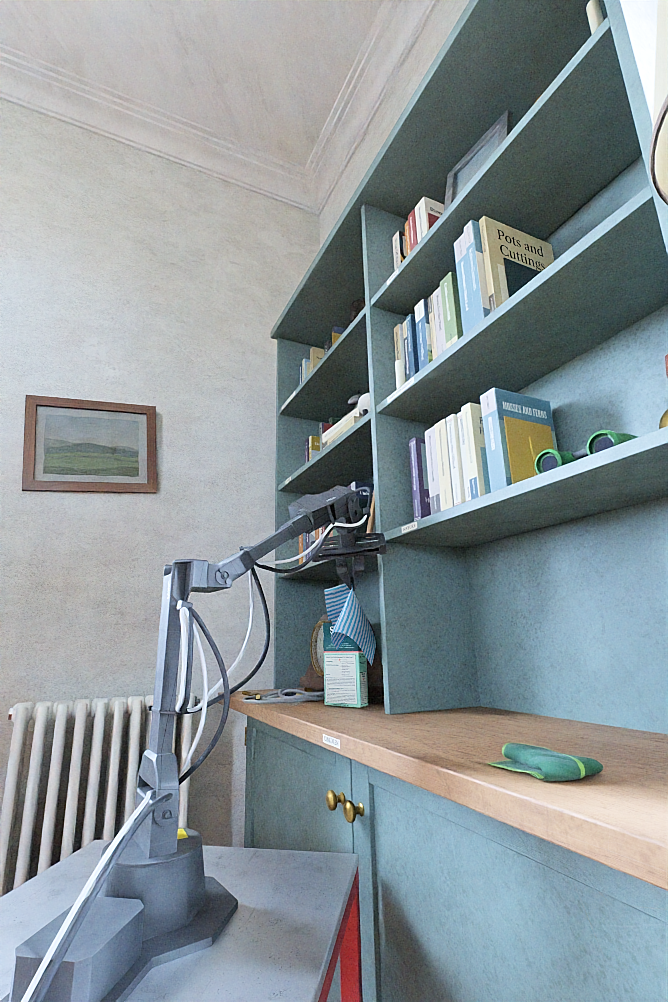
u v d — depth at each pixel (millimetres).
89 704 1319
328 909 639
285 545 1632
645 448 553
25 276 1653
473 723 826
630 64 614
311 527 869
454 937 635
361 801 849
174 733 1349
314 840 1011
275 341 2011
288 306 1675
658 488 698
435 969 660
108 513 1574
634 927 441
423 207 1149
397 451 1113
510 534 989
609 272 696
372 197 1260
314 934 585
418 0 1563
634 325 812
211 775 1508
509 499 739
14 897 685
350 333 1295
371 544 986
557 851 507
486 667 1031
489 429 869
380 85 1783
